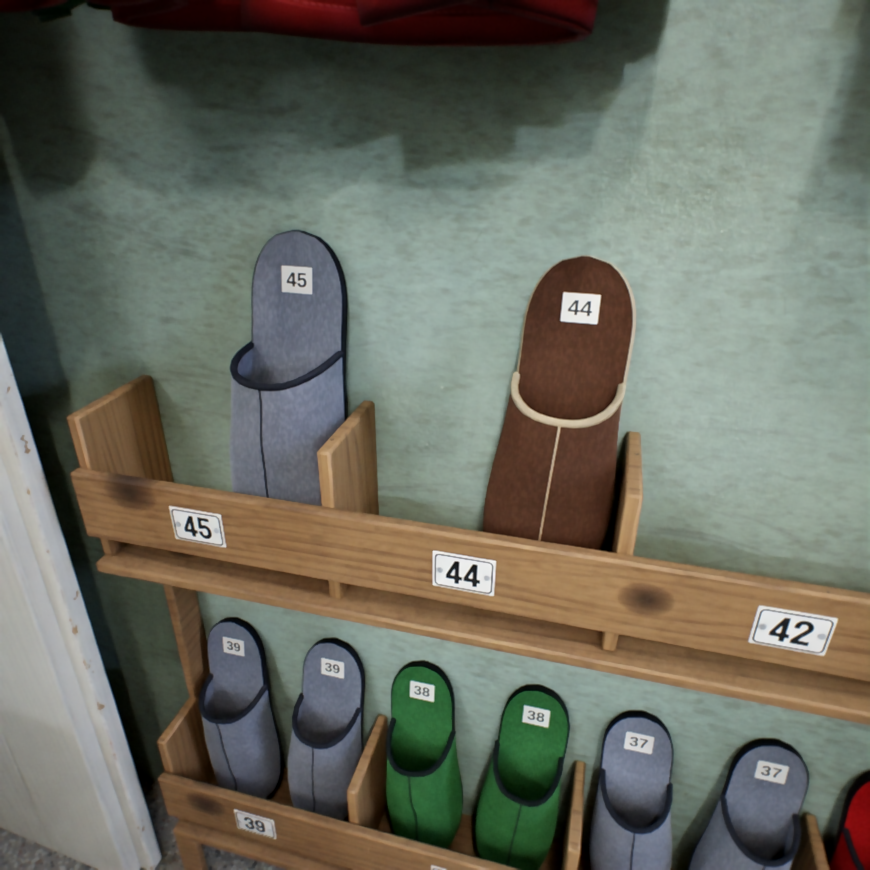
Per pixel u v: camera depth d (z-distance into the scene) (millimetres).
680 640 488
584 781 718
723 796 677
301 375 577
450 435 599
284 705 838
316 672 768
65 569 655
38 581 649
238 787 814
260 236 561
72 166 579
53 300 649
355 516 521
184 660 784
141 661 877
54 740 752
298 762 761
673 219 472
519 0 325
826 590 445
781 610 454
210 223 568
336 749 739
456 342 557
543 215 494
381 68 478
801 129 429
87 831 831
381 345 577
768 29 410
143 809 833
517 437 497
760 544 567
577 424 470
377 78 482
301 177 529
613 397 514
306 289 553
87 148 567
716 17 414
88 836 837
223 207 559
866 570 552
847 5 395
